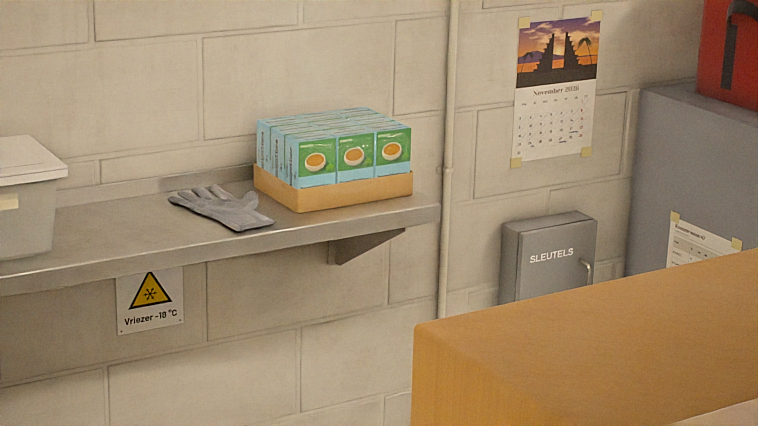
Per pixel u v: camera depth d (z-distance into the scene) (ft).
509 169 9.673
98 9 7.849
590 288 2.855
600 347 2.581
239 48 8.363
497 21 9.258
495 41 9.297
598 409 2.343
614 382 2.442
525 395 2.390
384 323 9.522
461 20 9.111
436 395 2.628
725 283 2.899
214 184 8.414
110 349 8.519
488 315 2.709
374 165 8.259
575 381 2.442
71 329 8.347
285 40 8.504
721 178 9.454
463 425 2.562
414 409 2.706
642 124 10.072
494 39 9.288
